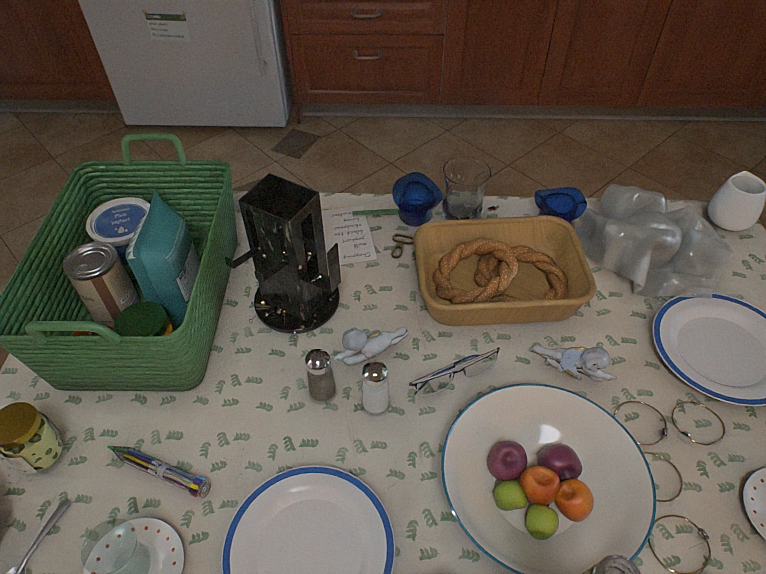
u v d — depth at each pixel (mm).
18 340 714
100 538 697
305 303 864
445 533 691
